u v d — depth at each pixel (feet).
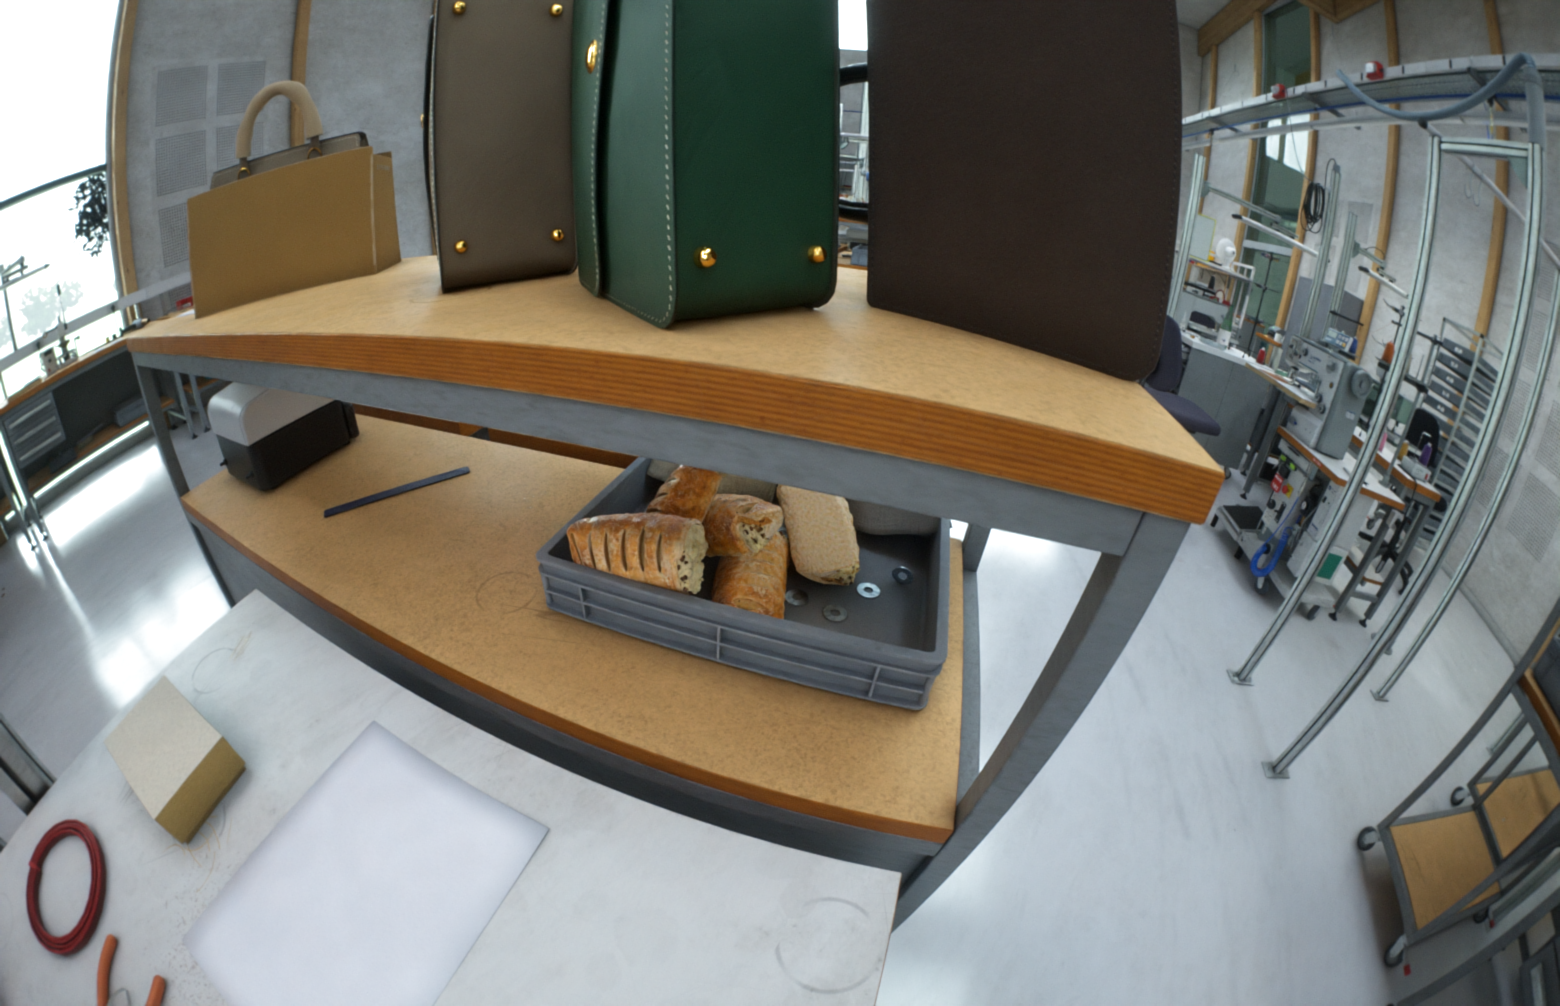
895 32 0.887
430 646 1.597
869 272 1.218
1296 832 2.783
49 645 2.818
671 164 0.756
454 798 1.155
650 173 0.805
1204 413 7.094
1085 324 0.951
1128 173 0.759
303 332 1.011
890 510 2.205
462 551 2.049
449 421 3.158
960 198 0.992
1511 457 1.926
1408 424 3.853
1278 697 4.241
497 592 1.866
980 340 1.063
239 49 6.449
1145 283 0.840
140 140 5.093
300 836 0.923
